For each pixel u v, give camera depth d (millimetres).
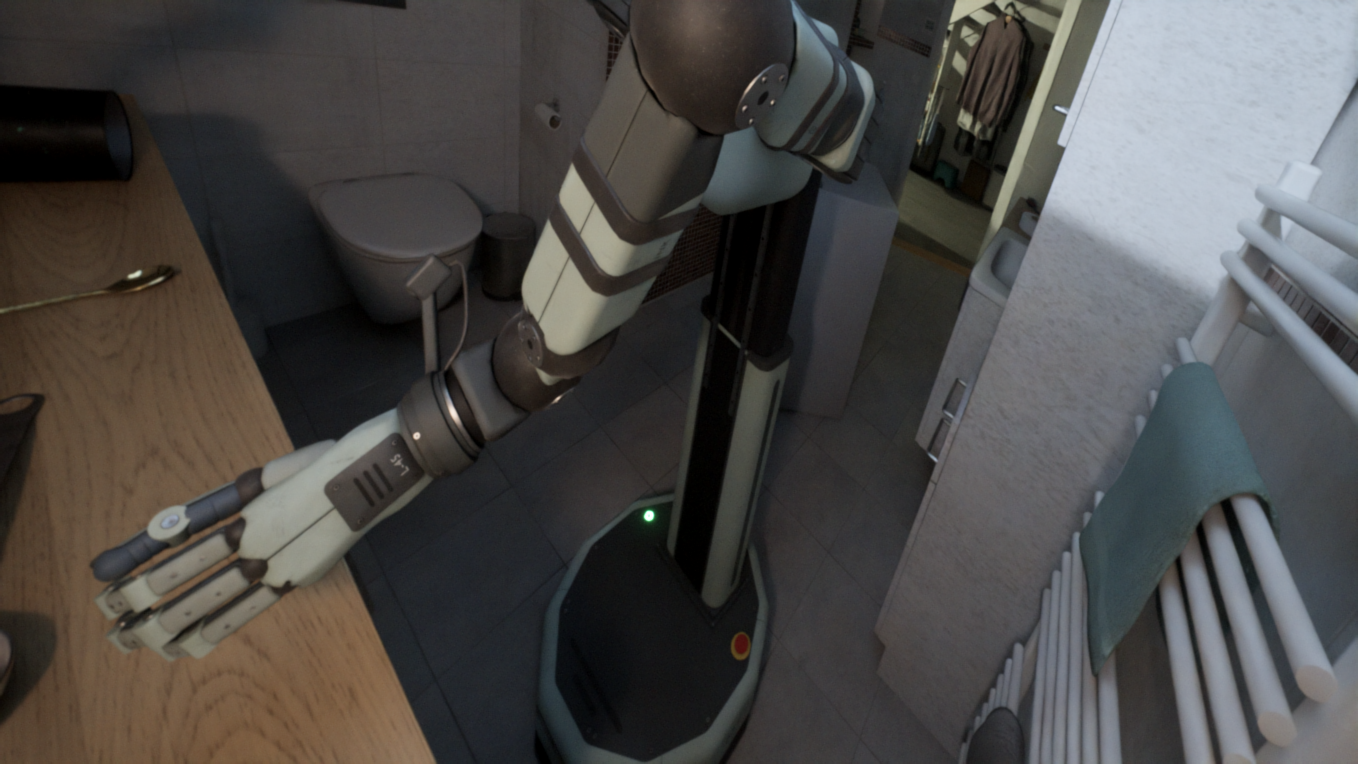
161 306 529
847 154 463
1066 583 786
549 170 1939
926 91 3497
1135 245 837
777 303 836
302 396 1397
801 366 1933
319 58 1426
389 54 1563
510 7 1827
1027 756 900
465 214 1554
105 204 607
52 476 389
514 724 1018
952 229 4742
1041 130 3239
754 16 218
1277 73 705
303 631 368
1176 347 691
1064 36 3181
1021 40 4677
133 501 394
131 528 381
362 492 297
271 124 1386
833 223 1732
